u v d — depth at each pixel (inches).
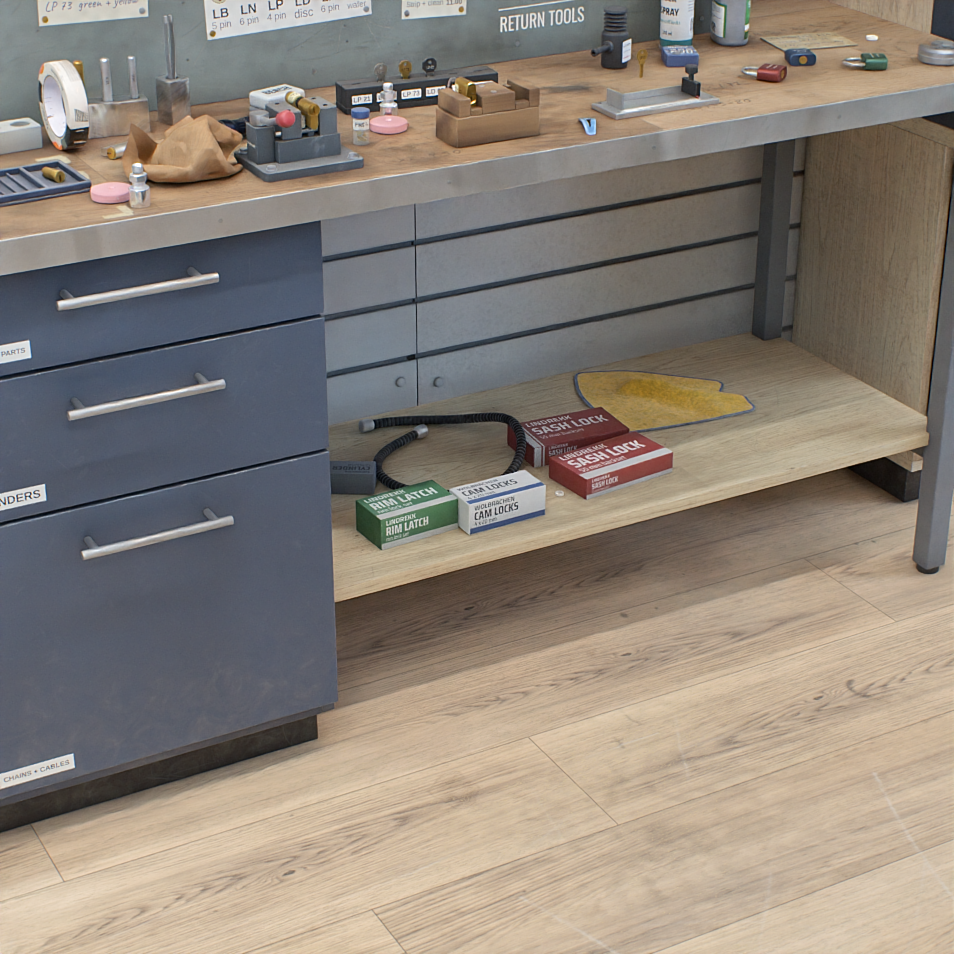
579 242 133.95
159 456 98.57
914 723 115.02
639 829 105.83
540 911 99.68
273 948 97.12
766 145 135.94
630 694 117.78
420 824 106.21
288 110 96.66
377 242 126.25
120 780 107.92
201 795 108.57
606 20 114.43
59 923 98.81
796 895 100.84
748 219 140.33
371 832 105.57
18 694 99.93
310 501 104.03
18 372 93.16
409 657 121.52
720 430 127.58
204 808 107.50
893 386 137.25
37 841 104.84
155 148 99.01
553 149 101.37
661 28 118.92
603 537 135.59
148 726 104.55
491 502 114.49
